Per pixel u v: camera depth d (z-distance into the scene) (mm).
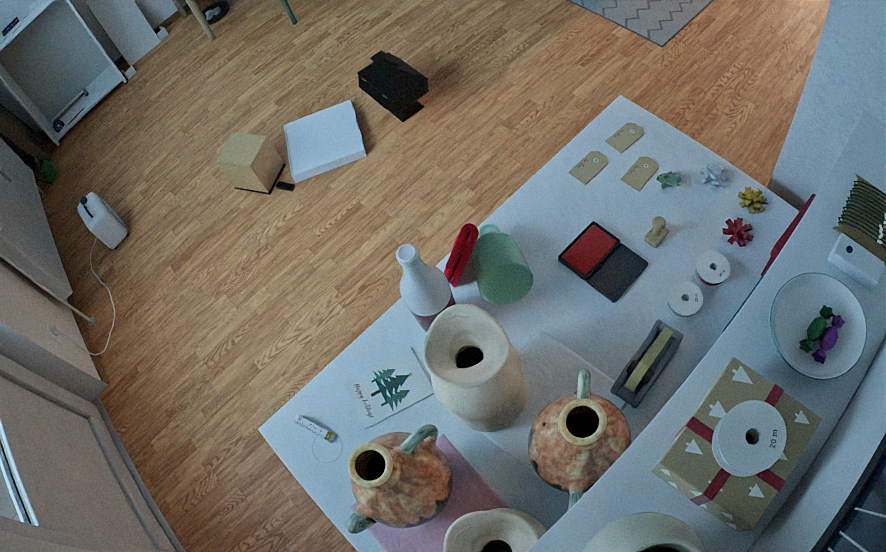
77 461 1558
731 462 449
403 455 803
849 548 233
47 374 1756
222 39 3060
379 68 2301
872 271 565
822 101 936
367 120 2475
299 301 2080
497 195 2161
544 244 1176
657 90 2292
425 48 2654
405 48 2680
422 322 1028
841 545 247
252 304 2109
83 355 2003
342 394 1087
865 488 275
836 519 278
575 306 1097
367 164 2348
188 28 3229
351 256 2138
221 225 2333
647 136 1267
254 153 2225
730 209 1137
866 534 225
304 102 2615
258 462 1790
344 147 2356
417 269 907
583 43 2501
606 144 1274
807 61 2253
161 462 1833
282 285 2128
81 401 1877
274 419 1081
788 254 623
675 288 1050
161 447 1864
